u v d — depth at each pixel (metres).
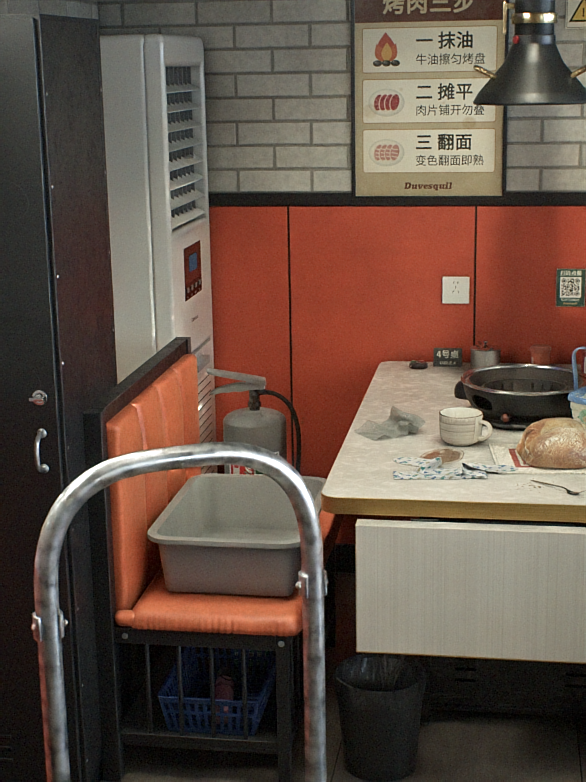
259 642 3.144
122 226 3.881
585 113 4.117
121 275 3.917
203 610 3.163
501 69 3.414
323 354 4.430
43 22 2.752
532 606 2.943
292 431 4.514
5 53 2.743
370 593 2.996
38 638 1.796
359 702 3.193
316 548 1.911
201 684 3.548
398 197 4.258
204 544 3.151
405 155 4.228
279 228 4.353
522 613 2.951
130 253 3.897
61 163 2.883
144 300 3.924
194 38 4.126
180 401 3.647
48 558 1.774
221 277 4.422
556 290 4.254
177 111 3.943
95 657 3.196
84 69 3.022
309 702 1.969
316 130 4.258
